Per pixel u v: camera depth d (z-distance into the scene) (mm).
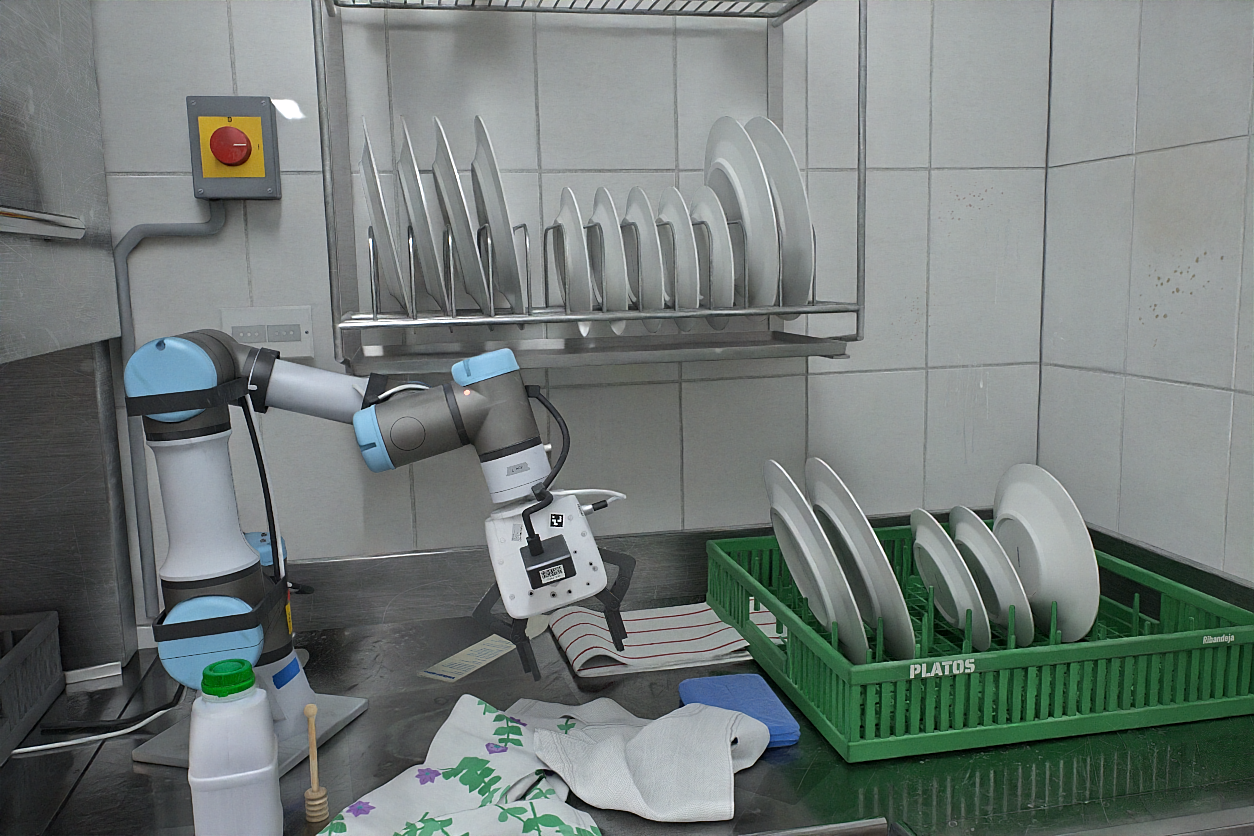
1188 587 1243
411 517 1493
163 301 1384
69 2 1197
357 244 1426
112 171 1350
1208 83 1293
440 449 976
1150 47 1388
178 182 1368
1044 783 988
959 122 1584
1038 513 1265
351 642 1411
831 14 1520
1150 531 1439
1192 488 1357
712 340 1523
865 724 1030
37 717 1179
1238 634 1104
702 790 979
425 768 1018
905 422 1634
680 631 1406
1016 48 1586
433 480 1492
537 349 1470
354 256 1421
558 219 1299
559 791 982
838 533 1225
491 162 1195
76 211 1180
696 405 1559
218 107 1307
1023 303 1648
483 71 1429
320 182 1405
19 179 1009
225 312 1378
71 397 1282
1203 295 1320
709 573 1492
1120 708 1092
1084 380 1562
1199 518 1347
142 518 1393
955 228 1606
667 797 952
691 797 944
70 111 1179
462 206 1173
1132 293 1450
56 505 1296
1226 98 1267
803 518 1162
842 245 1572
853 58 1536
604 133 1475
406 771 1013
